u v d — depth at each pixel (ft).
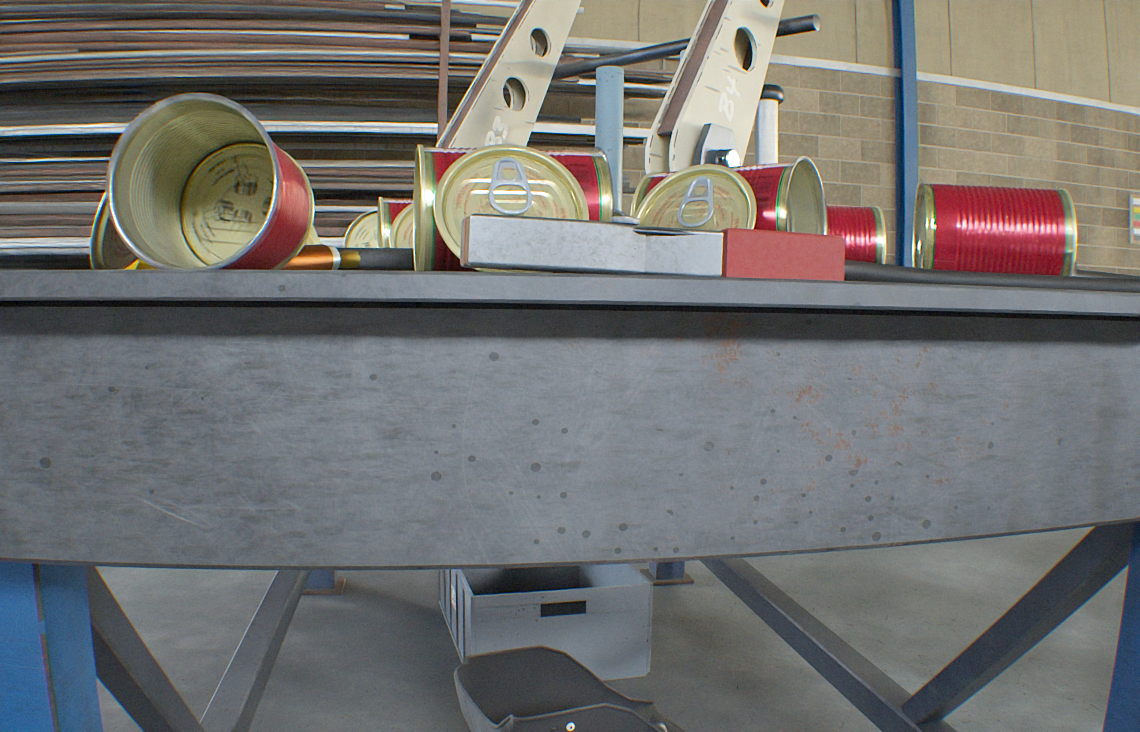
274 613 4.695
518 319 1.257
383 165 19.464
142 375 1.169
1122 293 1.292
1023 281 1.822
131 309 1.161
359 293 1.089
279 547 1.215
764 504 1.337
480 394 1.253
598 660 5.455
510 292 1.121
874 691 3.806
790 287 1.186
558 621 5.366
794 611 4.915
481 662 4.376
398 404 1.234
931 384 1.377
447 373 1.243
